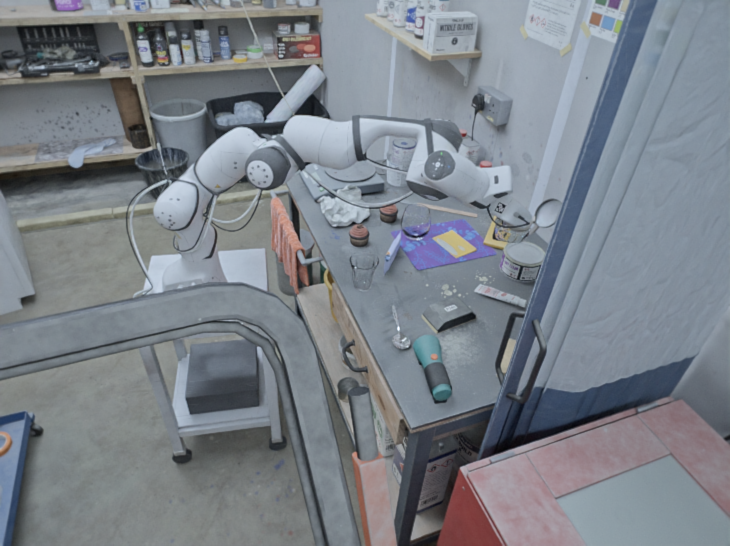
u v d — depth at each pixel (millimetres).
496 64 1674
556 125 1463
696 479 883
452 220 1678
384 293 1371
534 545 783
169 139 3421
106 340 428
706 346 1146
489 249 1551
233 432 2038
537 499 841
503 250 1451
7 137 3372
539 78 1494
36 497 1799
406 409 1076
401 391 1113
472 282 1424
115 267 2835
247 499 1824
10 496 1681
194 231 1431
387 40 2437
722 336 1105
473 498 868
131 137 3393
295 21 3562
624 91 610
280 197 3513
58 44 3097
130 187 3489
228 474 1897
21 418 1904
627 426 963
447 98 2011
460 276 1443
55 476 1863
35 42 3044
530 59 1515
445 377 1081
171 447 1975
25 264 2600
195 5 3113
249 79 3691
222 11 3081
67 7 2864
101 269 2816
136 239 3053
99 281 2735
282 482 1880
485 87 1709
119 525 1735
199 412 1839
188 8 3099
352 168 1818
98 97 3418
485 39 1705
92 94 3394
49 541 1685
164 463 1921
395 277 1428
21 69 2886
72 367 2265
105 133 3570
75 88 3338
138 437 2003
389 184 1855
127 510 1776
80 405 2110
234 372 1873
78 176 3580
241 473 1902
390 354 1198
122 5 3074
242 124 3309
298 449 500
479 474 872
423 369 1165
